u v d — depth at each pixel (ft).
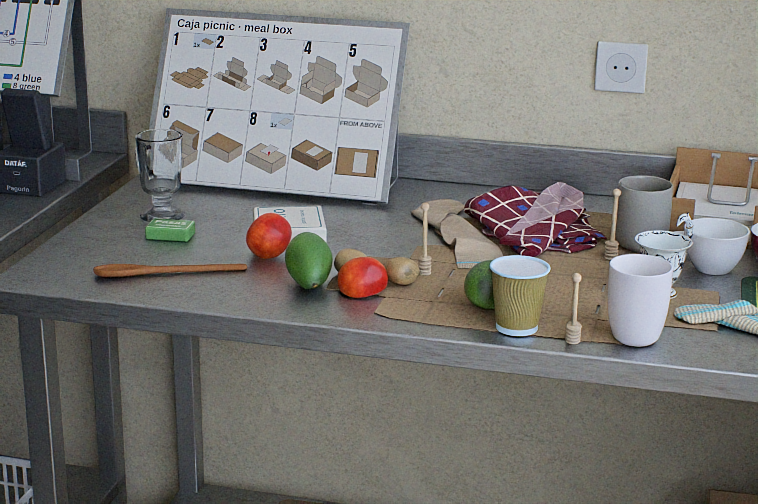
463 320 6.314
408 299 6.536
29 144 7.954
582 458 8.732
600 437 8.653
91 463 9.680
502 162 8.089
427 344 6.163
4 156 7.851
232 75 8.102
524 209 7.418
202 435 9.375
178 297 6.549
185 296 6.561
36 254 7.052
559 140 8.079
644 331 5.998
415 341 6.173
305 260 6.560
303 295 6.586
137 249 7.132
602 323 6.298
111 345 8.996
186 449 9.088
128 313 6.491
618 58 7.804
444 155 8.162
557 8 7.826
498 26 7.943
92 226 7.446
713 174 7.581
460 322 6.293
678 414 8.472
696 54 7.722
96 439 9.601
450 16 7.992
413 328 6.242
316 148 7.931
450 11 7.982
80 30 8.443
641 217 7.018
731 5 7.588
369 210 7.731
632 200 7.010
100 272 6.726
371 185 7.832
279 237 6.961
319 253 6.592
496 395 8.732
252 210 7.712
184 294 6.584
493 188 8.114
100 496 9.129
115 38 8.554
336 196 7.866
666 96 7.841
